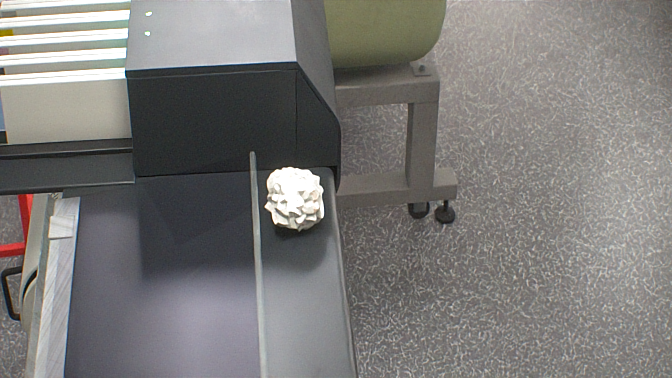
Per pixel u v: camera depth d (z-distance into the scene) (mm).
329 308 1664
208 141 1832
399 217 3764
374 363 3331
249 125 1825
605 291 3549
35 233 1977
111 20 1957
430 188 3655
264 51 1790
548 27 4557
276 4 1883
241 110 1809
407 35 3233
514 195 3852
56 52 1887
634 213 3803
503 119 4136
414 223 3746
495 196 3846
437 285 3554
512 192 3862
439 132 4075
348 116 4126
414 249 3662
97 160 1874
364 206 3653
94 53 1887
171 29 1828
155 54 1779
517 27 4549
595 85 4296
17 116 1855
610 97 4247
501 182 3896
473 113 4156
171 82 1770
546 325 3447
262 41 1809
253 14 1861
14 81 1830
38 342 1599
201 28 1831
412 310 3479
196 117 1807
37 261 1915
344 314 1658
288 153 1860
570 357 3359
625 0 4718
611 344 3397
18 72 1871
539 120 4138
